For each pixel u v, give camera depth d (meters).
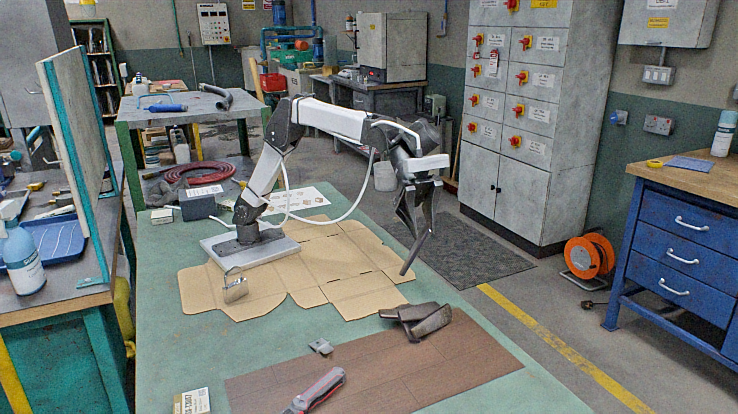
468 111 3.334
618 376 2.007
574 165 2.796
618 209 2.782
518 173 2.973
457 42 3.924
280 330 0.977
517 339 2.249
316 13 6.900
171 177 2.039
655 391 1.923
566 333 2.285
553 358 2.120
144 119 1.589
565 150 2.717
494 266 2.893
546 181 2.763
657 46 2.391
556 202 2.842
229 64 7.799
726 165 1.974
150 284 1.153
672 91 2.363
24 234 1.091
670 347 2.174
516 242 3.141
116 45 7.012
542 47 2.605
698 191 1.754
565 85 2.540
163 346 0.934
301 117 1.061
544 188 2.788
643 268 2.077
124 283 1.973
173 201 1.779
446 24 4.019
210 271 1.203
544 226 2.873
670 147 2.425
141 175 2.117
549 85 2.609
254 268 1.214
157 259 1.273
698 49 2.213
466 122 3.380
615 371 2.036
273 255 1.247
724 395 1.894
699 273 1.849
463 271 2.845
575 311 2.452
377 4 5.104
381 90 4.307
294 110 1.056
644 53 2.461
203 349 0.924
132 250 2.271
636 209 2.051
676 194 1.878
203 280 1.162
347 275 1.175
